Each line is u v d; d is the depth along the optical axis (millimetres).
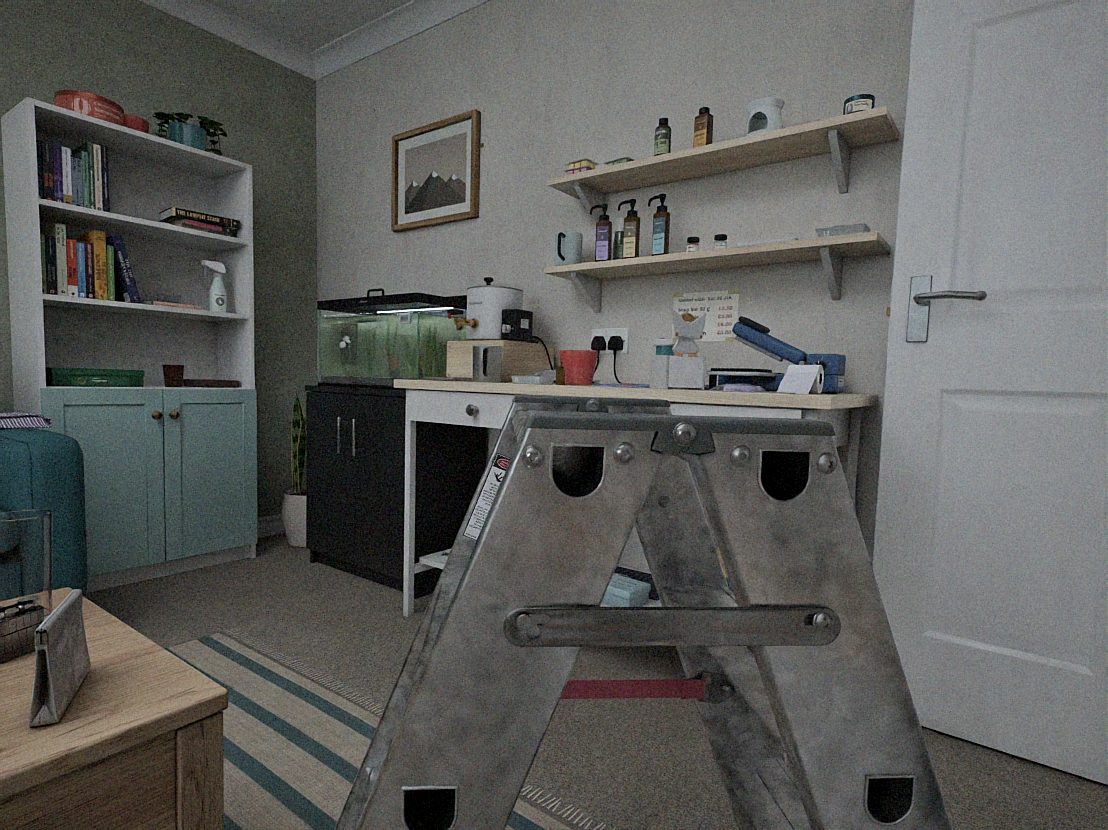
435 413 1889
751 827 850
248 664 1673
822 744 421
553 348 2173
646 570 2050
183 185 2566
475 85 2410
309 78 3003
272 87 2863
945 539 1417
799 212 1713
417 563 2070
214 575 2391
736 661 590
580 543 394
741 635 405
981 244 1351
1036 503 1314
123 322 2429
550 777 1239
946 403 1405
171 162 2455
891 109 1572
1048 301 1292
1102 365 1242
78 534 1661
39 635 587
